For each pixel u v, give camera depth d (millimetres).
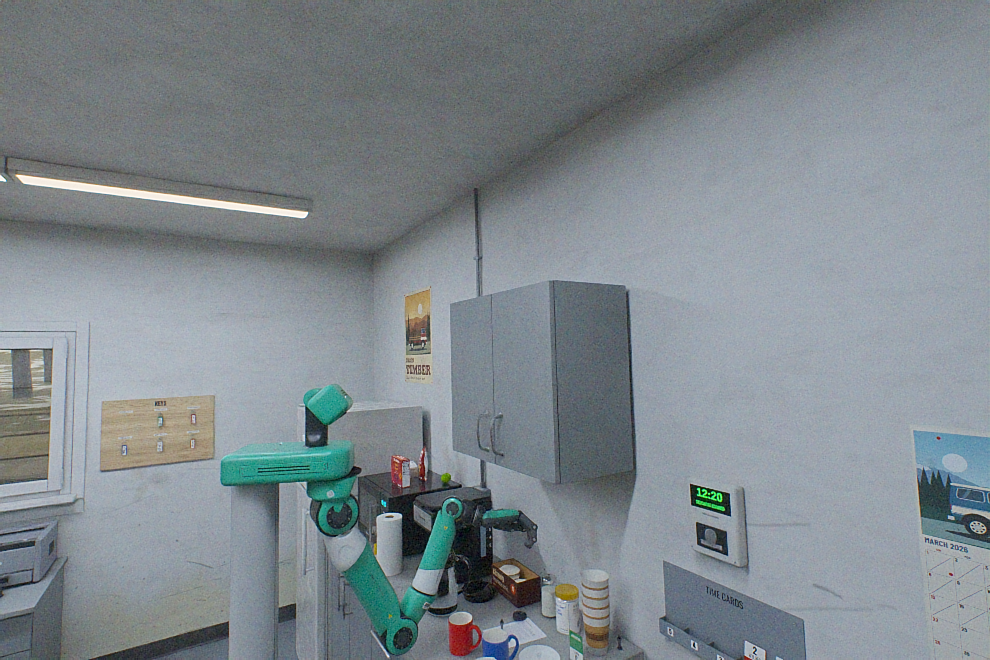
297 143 1938
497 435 1676
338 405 1337
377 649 1929
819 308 1133
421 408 2947
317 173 2251
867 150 1057
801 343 1165
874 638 1037
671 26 1299
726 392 1326
